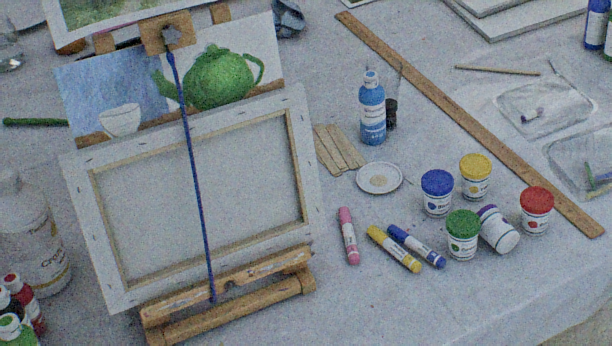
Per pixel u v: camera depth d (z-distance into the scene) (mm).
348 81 1894
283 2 2107
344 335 1342
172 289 1296
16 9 2139
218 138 1253
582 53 1982
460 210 1463
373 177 1633
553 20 2085
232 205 1309
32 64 1949
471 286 1422
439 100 1827
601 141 1725
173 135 1198
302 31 2062
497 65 1944
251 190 1315
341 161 1669
